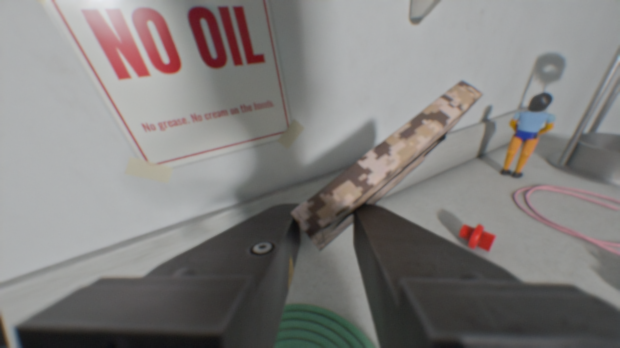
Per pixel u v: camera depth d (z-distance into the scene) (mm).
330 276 230
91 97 155
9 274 174
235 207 234
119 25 146
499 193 329
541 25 388
